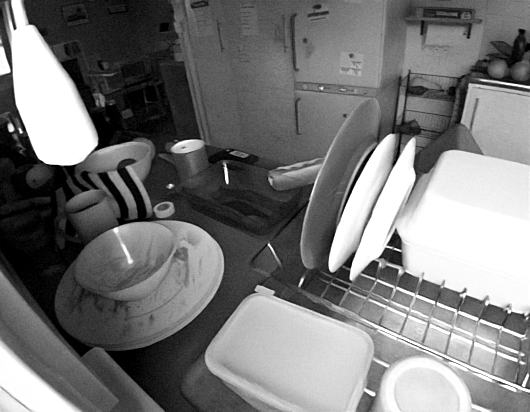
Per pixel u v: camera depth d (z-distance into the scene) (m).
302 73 1.986
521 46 1.424
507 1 1.560
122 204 0.665
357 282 0.456
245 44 2.172
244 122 2.601
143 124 4.183
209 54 2.417
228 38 2.227
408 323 0.391
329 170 0.309
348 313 0.321
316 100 2.035
